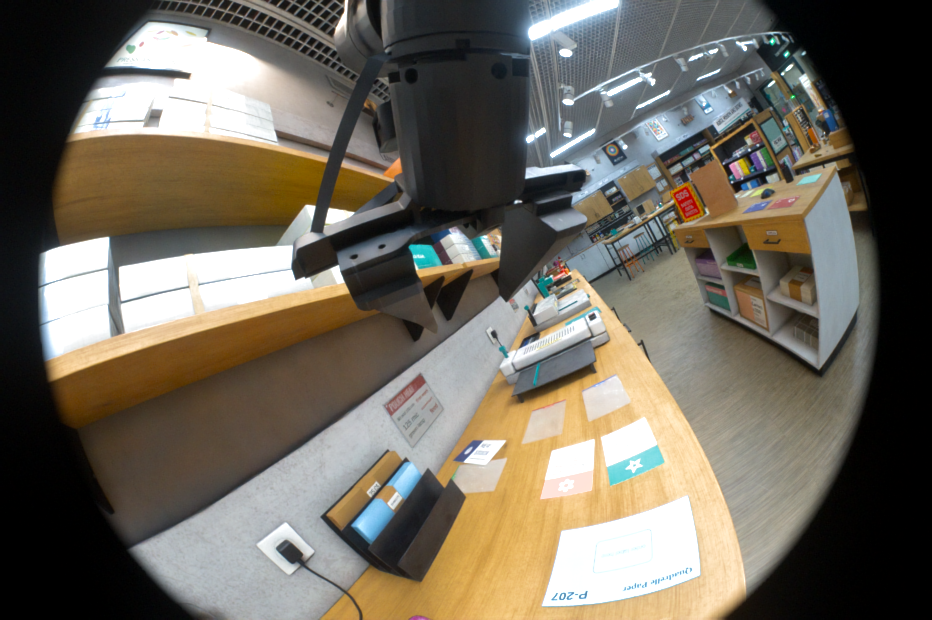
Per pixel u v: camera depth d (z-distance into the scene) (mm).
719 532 83
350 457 456
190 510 131
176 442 185
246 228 503
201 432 239
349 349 638
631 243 5878
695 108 4456
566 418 573
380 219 109
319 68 1308
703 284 1691
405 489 411
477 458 603
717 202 1111
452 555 296
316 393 493
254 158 356
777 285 695
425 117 73
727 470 503
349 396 562
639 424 385
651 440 326
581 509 284
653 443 316
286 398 426
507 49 56
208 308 208
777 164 986
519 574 209
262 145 350
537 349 937
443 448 694
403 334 854
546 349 916
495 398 959
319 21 1235
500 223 105
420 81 64
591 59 2534
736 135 1606
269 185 450
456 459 646
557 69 1785
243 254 276
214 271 229
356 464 456
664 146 5047
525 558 237
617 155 6036
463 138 77
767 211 575
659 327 2198
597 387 617
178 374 203
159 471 123
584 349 804
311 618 119
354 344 661
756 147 1233
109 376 66
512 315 1946
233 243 457
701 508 138
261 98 684
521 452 540
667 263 3760
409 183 100
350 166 595
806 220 288
